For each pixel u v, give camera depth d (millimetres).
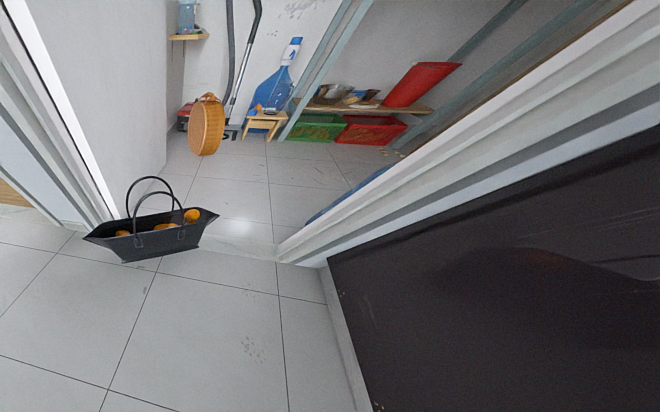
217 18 1136
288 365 468
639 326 168
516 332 226
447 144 271
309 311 556
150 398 433
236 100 1506
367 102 1157
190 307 573
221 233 779
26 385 455
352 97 1171
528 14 912
